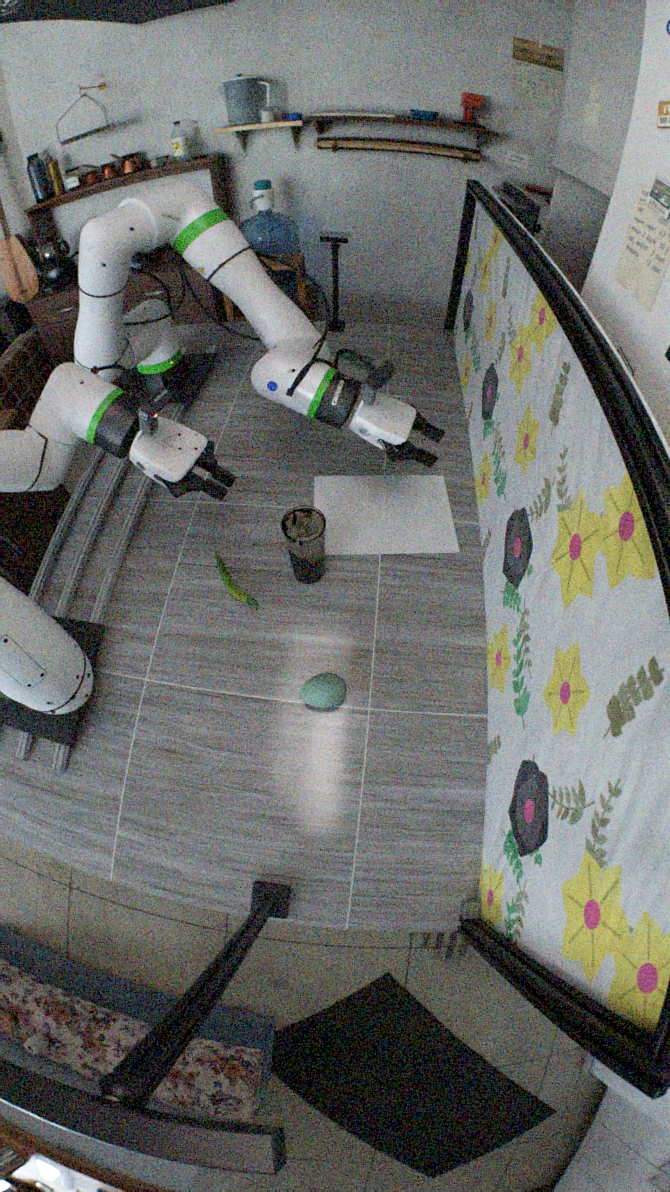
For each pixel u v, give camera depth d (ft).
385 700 2.427
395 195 4.502
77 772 2.186
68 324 5.195
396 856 2.001
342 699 2.434
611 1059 0.390
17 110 2.439
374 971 3.311
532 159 3.585
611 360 1.146
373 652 2.567
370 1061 2.654
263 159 4.073
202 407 3.650
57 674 1.578
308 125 3.595
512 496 2.307
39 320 5.046
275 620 2.672
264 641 2.607
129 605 2.725
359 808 2.136
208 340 4.227
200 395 3.738
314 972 3.315
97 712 2.374
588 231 2.746
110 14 1.158
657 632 0.962
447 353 4.041
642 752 0.930
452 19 1.842
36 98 2.379
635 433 0.969
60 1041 1.681
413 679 2.483
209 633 2.632
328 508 3.071
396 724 2.359
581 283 3.268
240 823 2.093
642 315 1.283
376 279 5.802
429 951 3.405
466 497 3.117
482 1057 2.565
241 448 3.377
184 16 1.777
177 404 3.583
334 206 4.741
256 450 3.362
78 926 3.386
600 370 1.132
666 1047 0.290
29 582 4.299
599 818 1.049
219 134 3.666
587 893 0.966
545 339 1.769
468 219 3.011
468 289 3.382
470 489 3.154
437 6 1.678
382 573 2.820
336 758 2.272
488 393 2.840
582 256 3.002
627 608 1.128
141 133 3.470
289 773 2.233
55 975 2.541
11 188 3.716
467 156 3.509
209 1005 0.704
